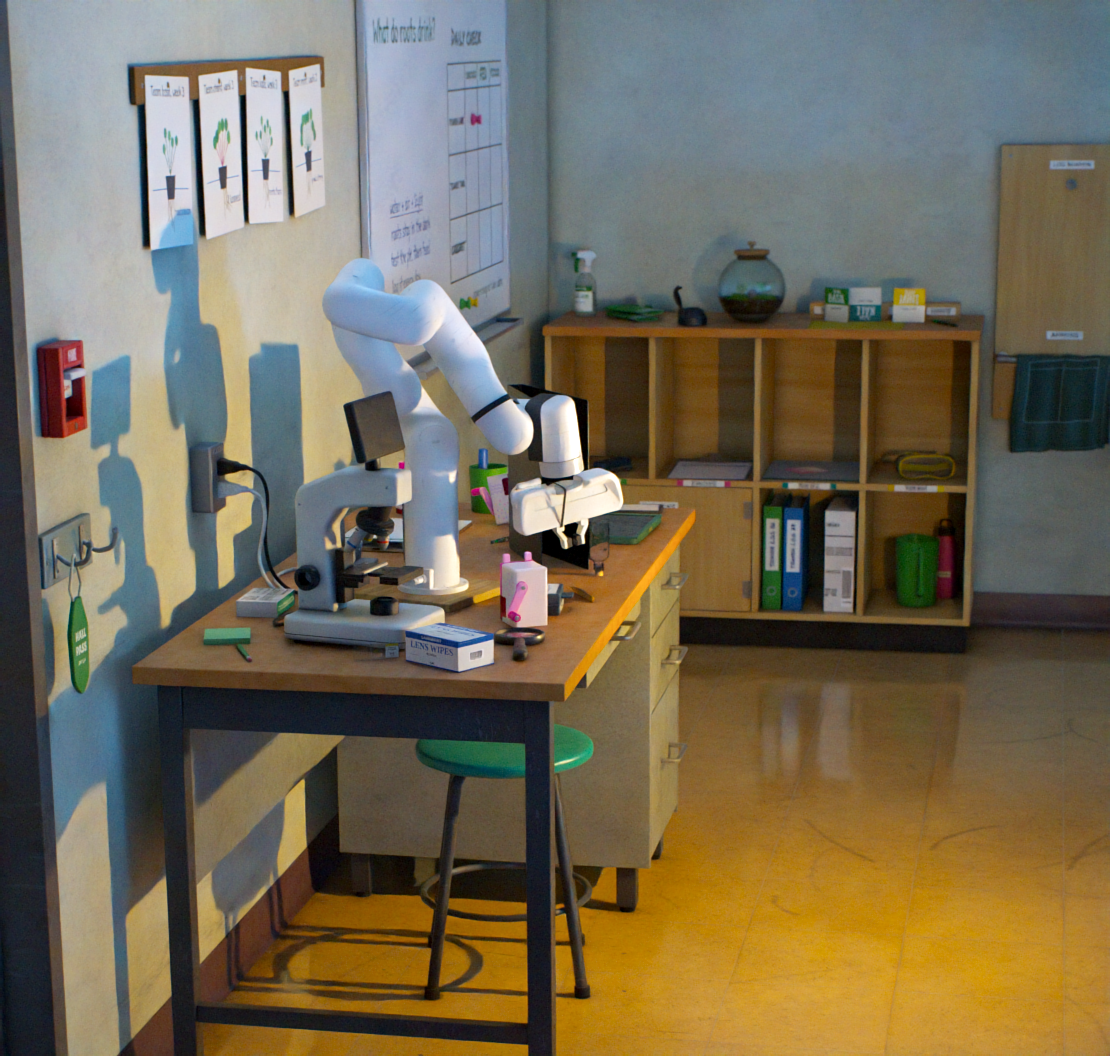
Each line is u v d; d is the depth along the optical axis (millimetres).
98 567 4079
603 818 5155
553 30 7469
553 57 7488
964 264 7390
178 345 4412
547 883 4088
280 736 4736
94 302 4015
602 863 5179
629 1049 4515
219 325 4626
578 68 7481
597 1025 4625
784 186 7441
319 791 5405
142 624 4291
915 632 7312
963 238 7372
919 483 7197
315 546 4247
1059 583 7559
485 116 6646
